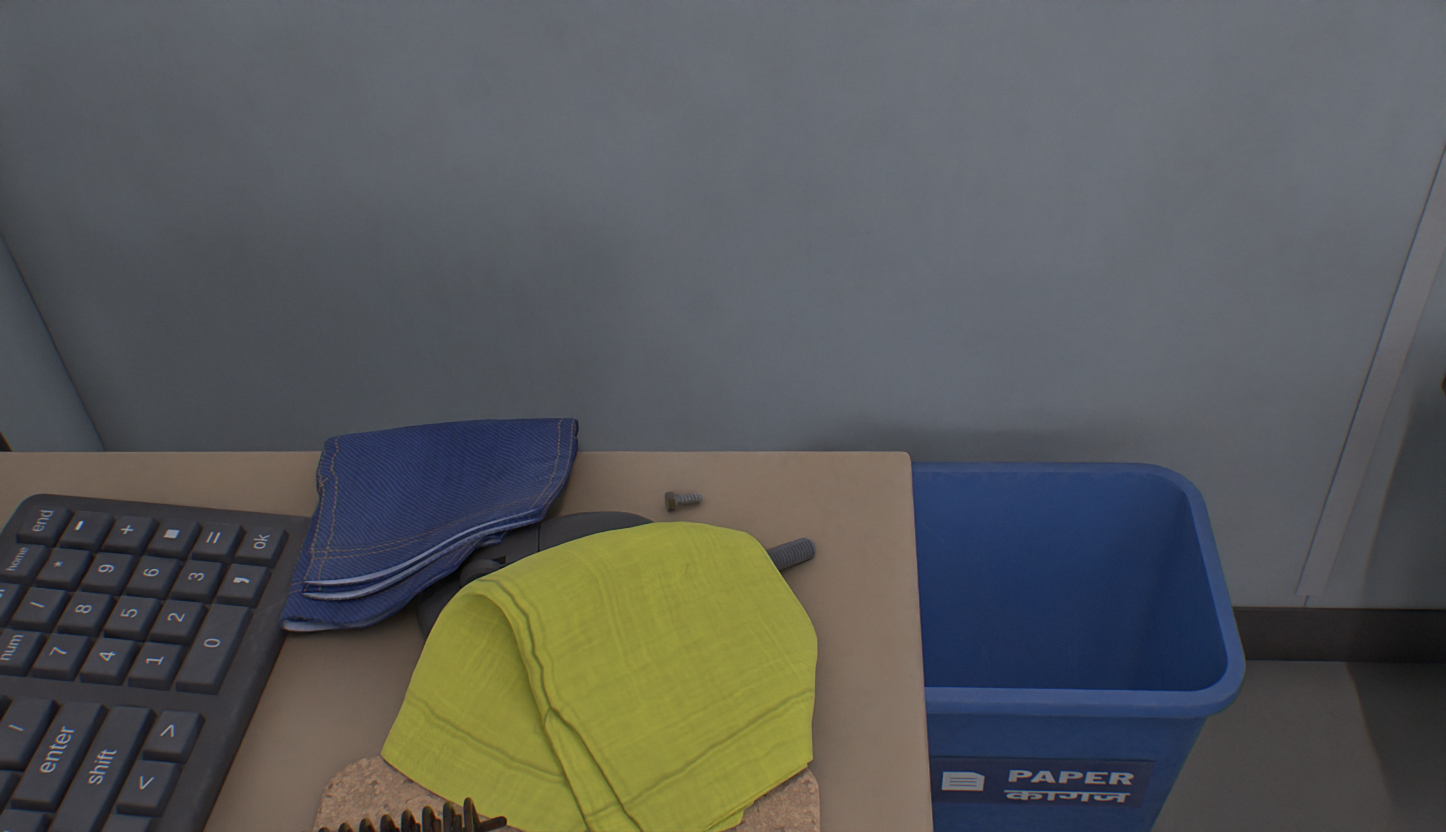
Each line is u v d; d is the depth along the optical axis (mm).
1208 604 1115
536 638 548
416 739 567
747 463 682
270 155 1143
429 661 579
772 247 1181
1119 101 1076
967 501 1233
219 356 1290
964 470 1215
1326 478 1328
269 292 1238
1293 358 1235
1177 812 1382
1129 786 1145
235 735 575
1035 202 1140
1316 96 1067
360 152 1137
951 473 1215
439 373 1292
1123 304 1204
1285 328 1213
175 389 1320
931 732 1102
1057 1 1025
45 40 1084
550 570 561
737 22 1047
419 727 569
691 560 585
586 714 558
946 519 1247
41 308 1262
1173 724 1077
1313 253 1161
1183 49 1046
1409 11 1020
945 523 1250
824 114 1095
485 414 1323
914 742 568
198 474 694
